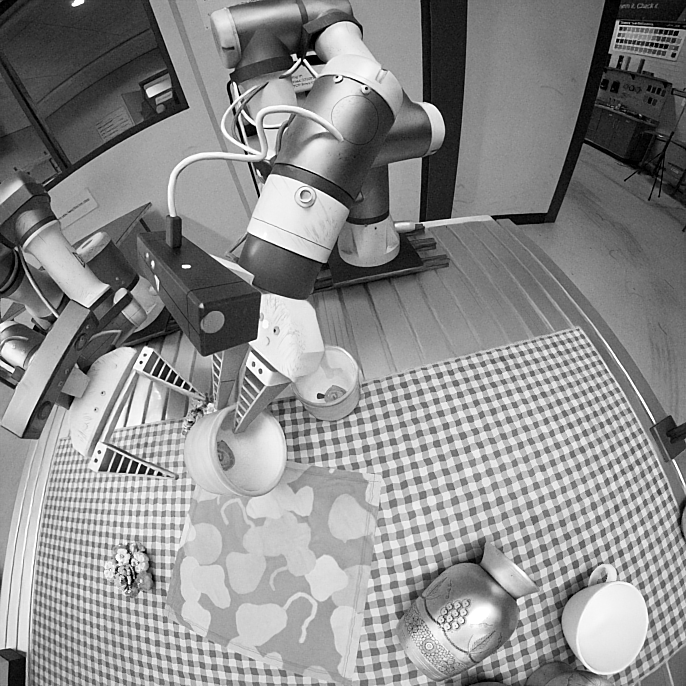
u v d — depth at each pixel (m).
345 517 0.285
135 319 0.317
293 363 0.164
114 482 0.336
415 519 0.273
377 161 0.230
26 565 0.240
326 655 0.194
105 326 0.285
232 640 0.207
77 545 0.272
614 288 1.340
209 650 0.198
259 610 0.229
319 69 0.866
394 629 0.206
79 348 0.175
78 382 0.185
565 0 0.522
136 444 0.372
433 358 0.392
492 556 0.187
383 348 0.416
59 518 0.298
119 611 0.218
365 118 0.127
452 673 0.129
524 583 0.155
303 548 0.269
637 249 1.546
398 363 0.396
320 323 0.478
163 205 1.328
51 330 0.152
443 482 0.292
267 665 0.189
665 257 1.457
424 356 0.400
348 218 0.441
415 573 0.234
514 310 0.424
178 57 0.725
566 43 0.715
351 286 0.505
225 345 0.110
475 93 1.046
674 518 0.181
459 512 0.269
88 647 0.178
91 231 1.286
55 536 0.278
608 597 0.154
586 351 0.352
